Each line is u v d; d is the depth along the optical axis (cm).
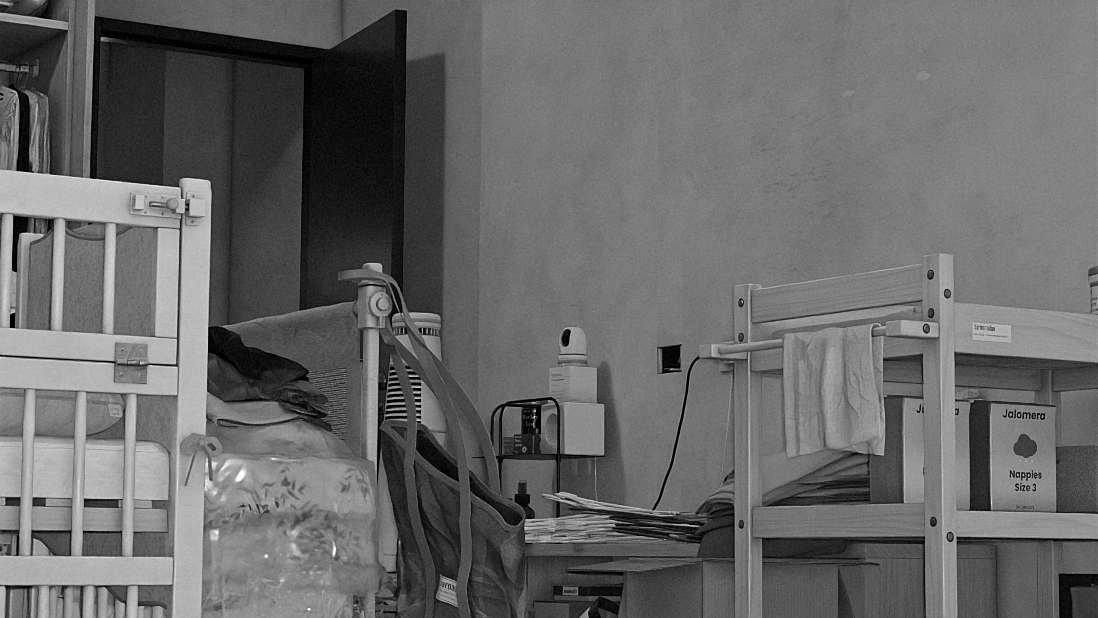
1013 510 404.9
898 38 524.4
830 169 542.1
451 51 728.1
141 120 878.1
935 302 379.8
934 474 377.2
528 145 659.5
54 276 313.9
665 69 603.2
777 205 558.6
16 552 376.1
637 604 459.5
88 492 315.8
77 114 675.9
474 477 422.2
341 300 745.7
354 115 743.6
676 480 586.8
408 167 747.4
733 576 441.2
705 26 589.1
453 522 414.3
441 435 643.2
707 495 575.1
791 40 558.1
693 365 583.8
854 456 475.5
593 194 628.7
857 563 437.5
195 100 866.4
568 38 645.0
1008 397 486.4
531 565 581.1
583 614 533.6
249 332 471.2
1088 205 470.3
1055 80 480.7
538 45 658.5
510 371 659.8
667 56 602.8
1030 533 386.1
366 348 427.5
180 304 323.1
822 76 547.0
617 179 619.1
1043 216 481.1
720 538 503.0
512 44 670.9
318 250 770.0
